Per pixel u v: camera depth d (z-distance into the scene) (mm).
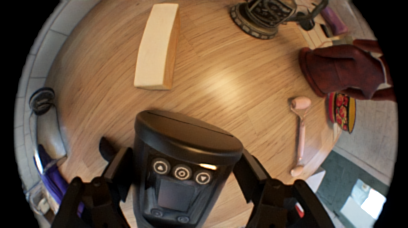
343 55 52
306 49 136
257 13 96
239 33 137
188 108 154
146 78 91
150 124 61
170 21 81
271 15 85
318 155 206
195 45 137
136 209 74
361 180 184
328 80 115
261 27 123
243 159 86
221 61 145
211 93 153
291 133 180
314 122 183
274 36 135
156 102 148
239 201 199
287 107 169
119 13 99
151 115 78
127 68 132
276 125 173
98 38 106
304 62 142
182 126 76
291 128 178
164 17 78
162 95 147
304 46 147
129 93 141
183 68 143
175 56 138
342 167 443
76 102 126
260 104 163
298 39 143
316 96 172
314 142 194
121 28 112
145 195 66
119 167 63
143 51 84
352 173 303
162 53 88
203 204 72
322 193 765
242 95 158
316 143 196
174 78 144
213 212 199
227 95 156
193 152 54
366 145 172
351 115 137
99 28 98
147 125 58
